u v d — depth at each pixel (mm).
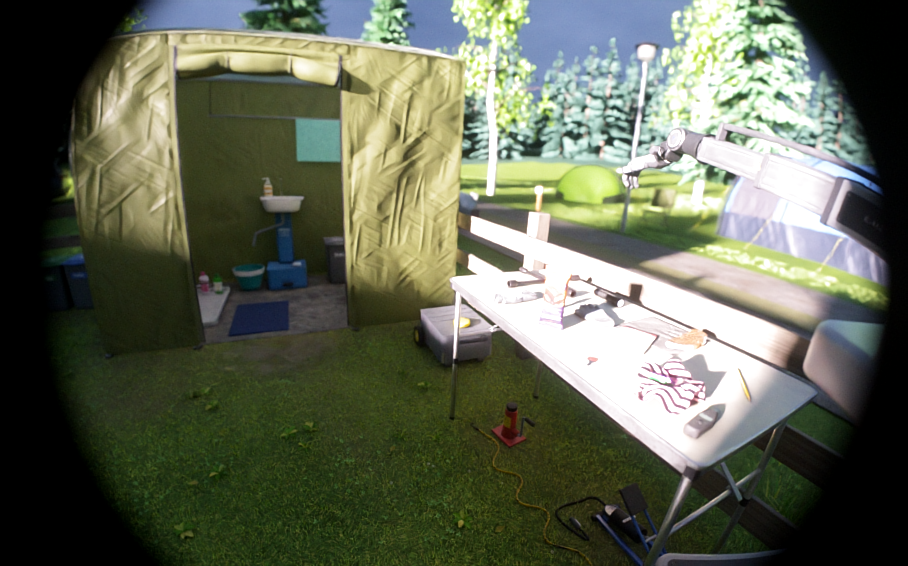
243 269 3352
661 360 972
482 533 1198
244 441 1522
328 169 3572
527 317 1214
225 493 1251
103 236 1845
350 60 2121
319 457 1483
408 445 1592
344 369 2145
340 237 3675
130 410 1599
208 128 3046
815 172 610
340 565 1049
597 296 1455
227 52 1826
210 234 3304
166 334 2132
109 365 1929
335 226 3764
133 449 1369
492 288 1481
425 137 2457
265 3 12757
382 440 1611
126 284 1976
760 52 10869
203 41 1778
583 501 1338
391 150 2375
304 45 1996
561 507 1303
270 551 1062
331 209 3692
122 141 1761
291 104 3265
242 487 1290
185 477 1289
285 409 1759
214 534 1083
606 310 1313
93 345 2111
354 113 2223
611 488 1398
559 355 978
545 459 1549
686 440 667
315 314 2862
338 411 1780
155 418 1578
